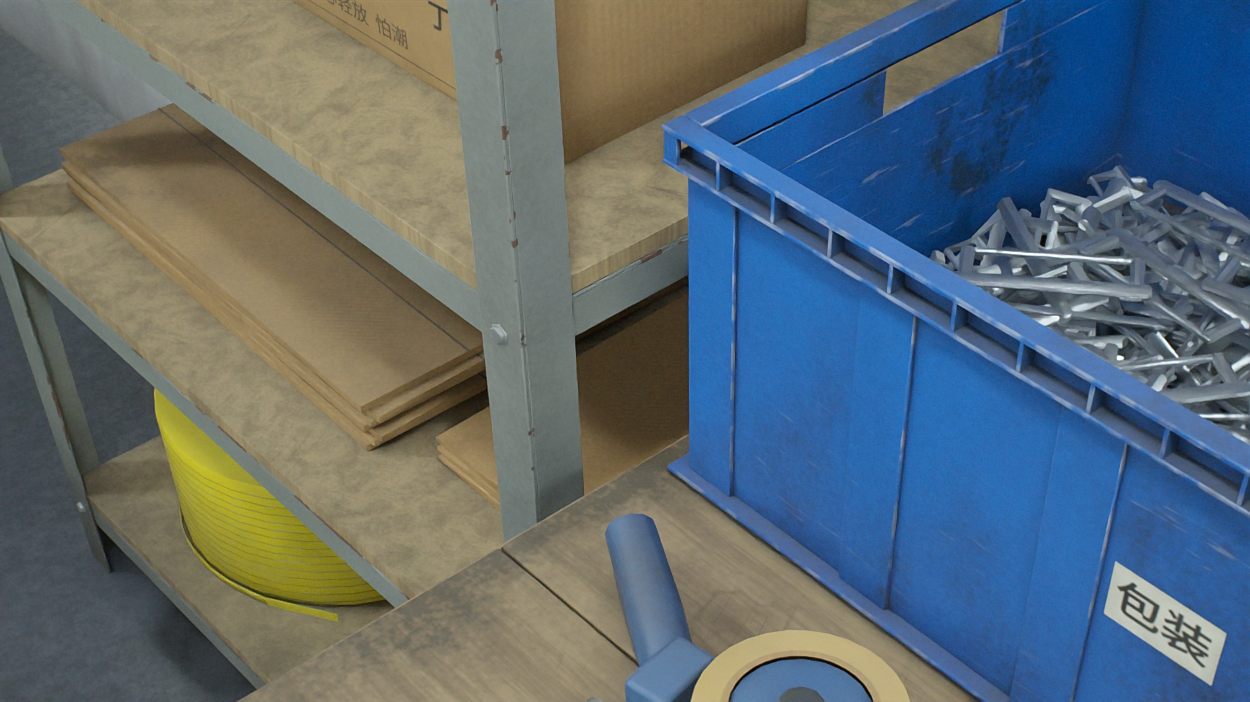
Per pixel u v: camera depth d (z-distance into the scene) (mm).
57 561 2281
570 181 1216
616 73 1218
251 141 1310
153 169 1859
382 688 1063
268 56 1341
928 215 1198
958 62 1313
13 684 2137
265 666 1972
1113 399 853
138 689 2127
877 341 963
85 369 2552
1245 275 1145
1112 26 1224
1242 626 860
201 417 1700
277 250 1753
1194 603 878
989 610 1007
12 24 3192
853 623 1092
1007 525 959
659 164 1228
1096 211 1201
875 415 995
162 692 2123
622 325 1743
